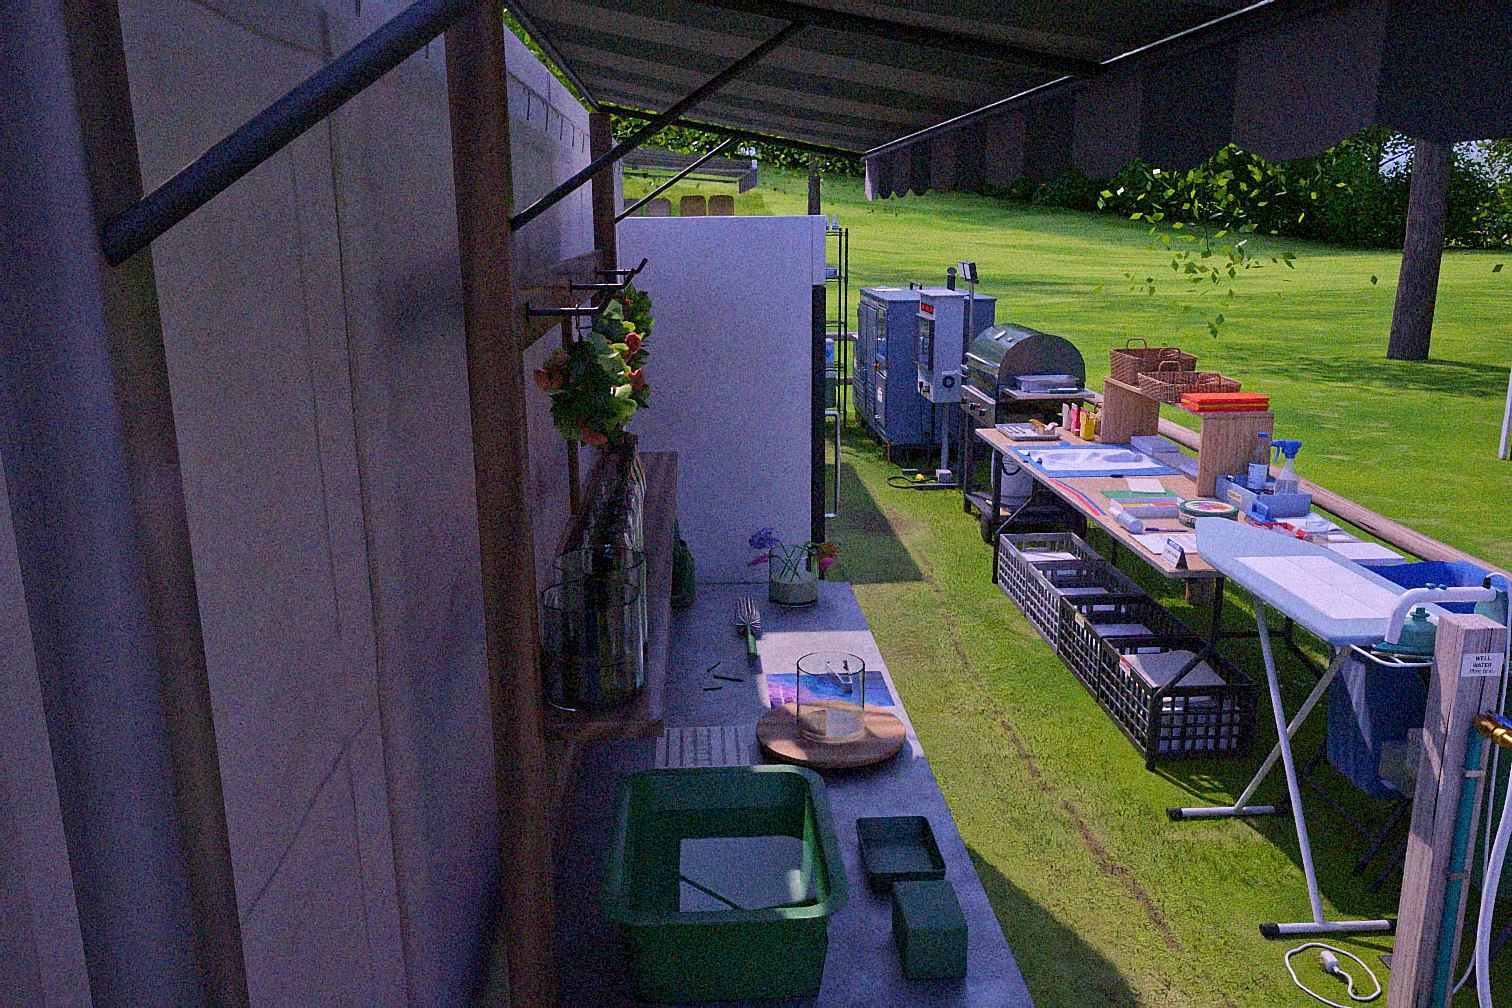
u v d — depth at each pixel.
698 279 3.342
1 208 0.356
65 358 0.367
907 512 7.286
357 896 1.080
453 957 1.453
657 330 3.371
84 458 0.375
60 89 0.348
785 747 2.079
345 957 1.034
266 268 0.880
